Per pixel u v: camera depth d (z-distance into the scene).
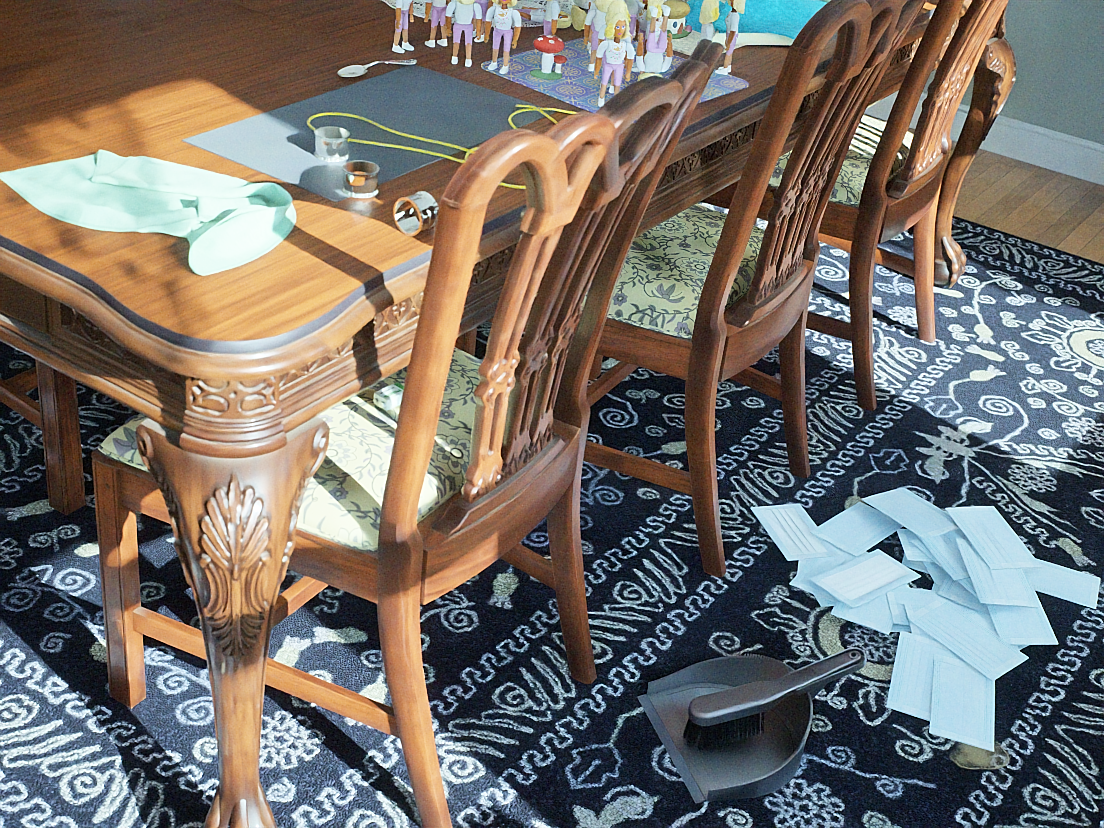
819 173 2.359
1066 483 2.878
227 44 2.246
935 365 3.245
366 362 1.700
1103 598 2.566
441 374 1.611
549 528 2.154
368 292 1.627
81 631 2.235
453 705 2.177
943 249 3.543
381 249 1.689
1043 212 4.097
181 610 2.298
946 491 2.811
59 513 2.479
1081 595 2.562
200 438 1.556
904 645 2.367
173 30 2.277
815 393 3.085
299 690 1.957
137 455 1.878
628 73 2.148
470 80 2.215
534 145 1.428
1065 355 3.349
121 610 2.018
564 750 2.120
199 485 1.559
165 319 1.500
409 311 1.746
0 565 2.348
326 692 1.936
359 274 1.629
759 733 2.161
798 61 2.002
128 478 1.901
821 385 3.117
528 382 1.816
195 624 2.274
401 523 1.734
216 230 1.644
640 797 2.057
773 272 2.392
